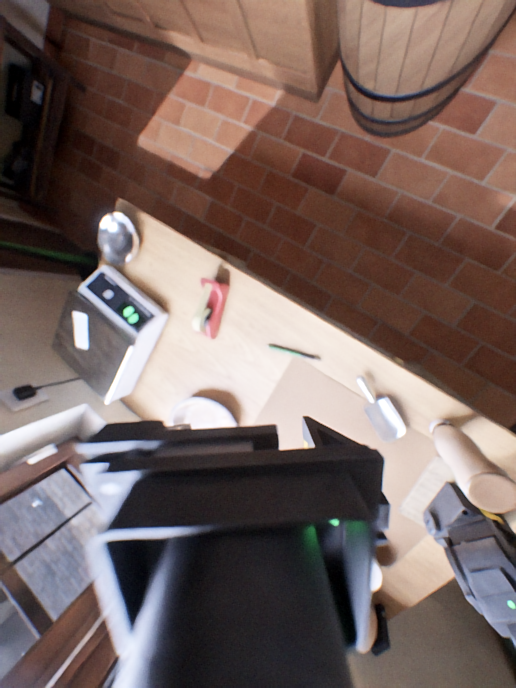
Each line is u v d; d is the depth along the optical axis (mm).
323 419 551
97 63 1652
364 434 522
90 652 404
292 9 825
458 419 455
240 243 1461
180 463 84
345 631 84
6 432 556
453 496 437
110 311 643
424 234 1121
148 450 103
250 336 589
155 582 65
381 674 510
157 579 65
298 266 1354
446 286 1121
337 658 50
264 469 82
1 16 1279
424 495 487
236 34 1049
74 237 1984
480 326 1094
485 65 964
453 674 579
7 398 613
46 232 1866
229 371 626
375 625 504
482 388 1126
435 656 595
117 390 681
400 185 1127
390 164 1129
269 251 1402
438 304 1141
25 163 1780
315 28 888
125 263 703
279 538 66
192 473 82
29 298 1040
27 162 1779
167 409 726
